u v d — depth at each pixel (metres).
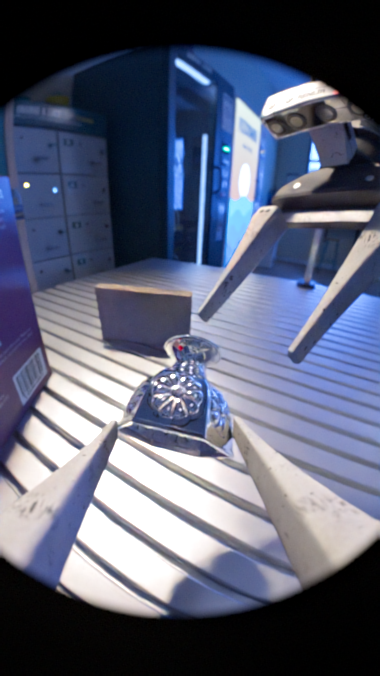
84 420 0.307
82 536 0.191
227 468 0.255
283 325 0.559
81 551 0.188
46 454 0.260
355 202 0.158
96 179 1.106
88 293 0.719
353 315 0.623
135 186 1.156
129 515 0.210
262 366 0.418
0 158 0.611
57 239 1.034
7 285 0.271
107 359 0.439
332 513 0.060
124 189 1.195
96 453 0.105
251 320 0.581
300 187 0.190
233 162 1.577
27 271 0.792
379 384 0.383
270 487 0.086
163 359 0.430
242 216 1.971
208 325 0.562
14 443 0.269
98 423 0.314
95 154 1.058
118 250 1.374
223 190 1.534
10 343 0.280
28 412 0.313
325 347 0.480
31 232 0.928
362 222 0.166
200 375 0.148
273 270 4.617
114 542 0.189
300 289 0.801
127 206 1.226
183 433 0.119
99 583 0.159
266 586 0.158
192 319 0.579
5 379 0.270
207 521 0.207
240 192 1.809
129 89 0.964
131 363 0.418
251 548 0.187
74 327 0.529
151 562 0.176
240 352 0.461
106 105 1.053
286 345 0.484
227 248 1.874
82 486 0.086
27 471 0.240
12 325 0.283
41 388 0.352
